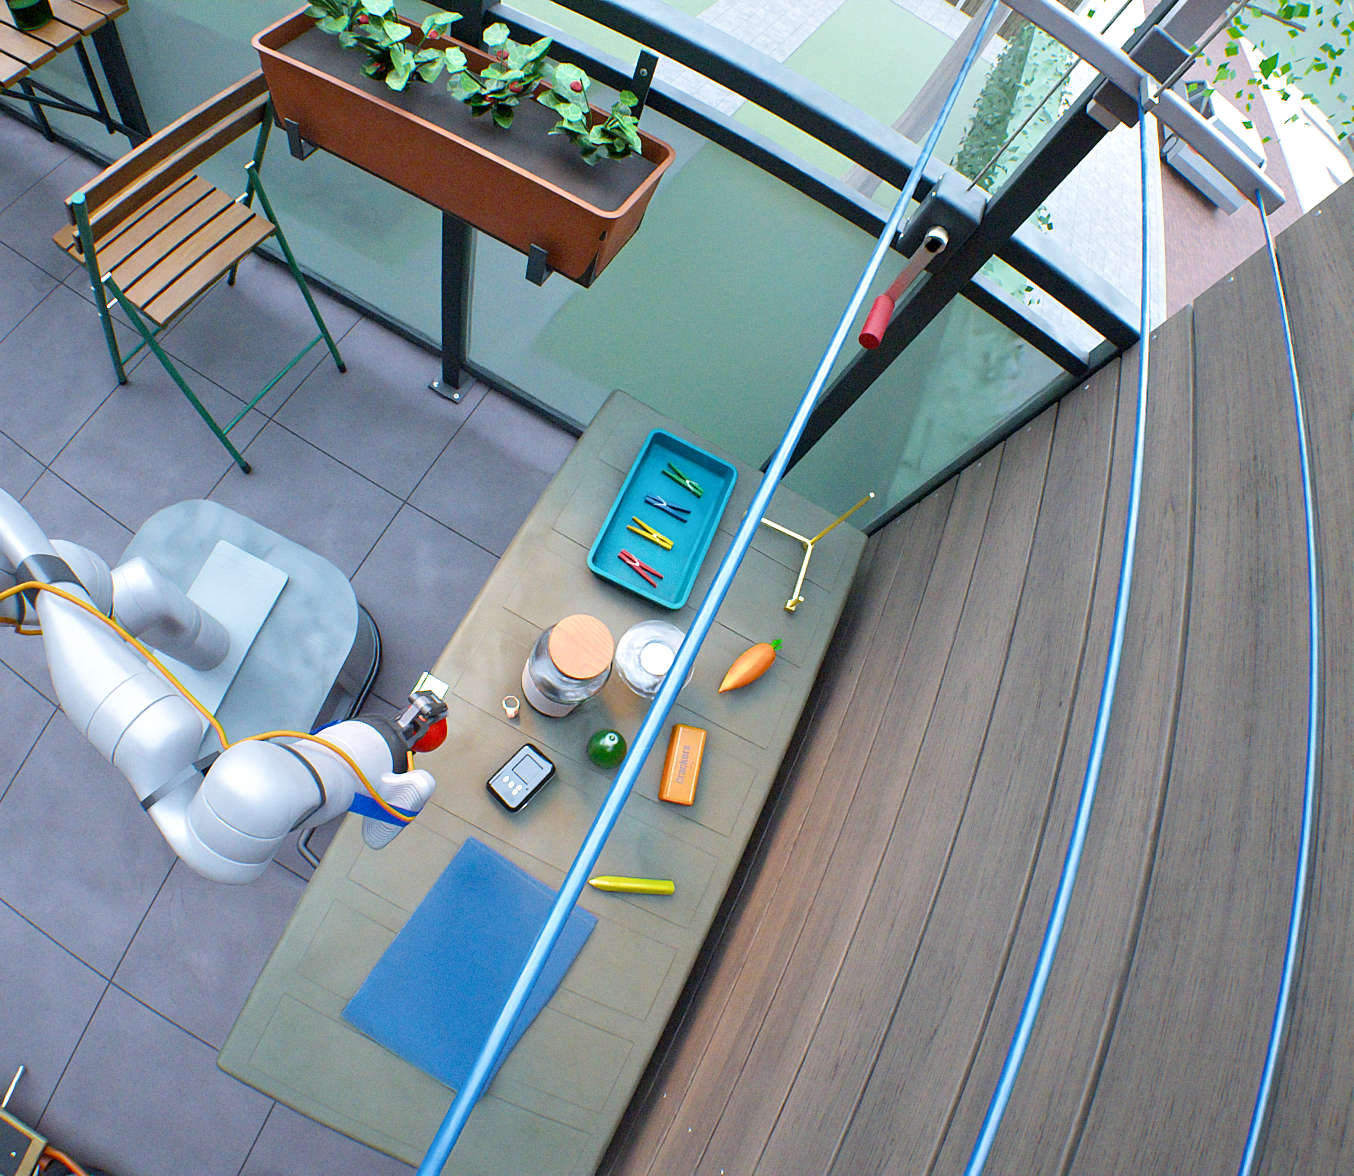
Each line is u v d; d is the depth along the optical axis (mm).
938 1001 536
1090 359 902
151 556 1046
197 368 1468
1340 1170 202
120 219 841
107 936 1015
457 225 1169
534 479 1655
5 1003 886
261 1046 679
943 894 622
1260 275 615
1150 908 405
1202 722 453
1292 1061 257
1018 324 896
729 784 1003
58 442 1292
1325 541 417
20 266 1376
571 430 1620
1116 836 472
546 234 848
